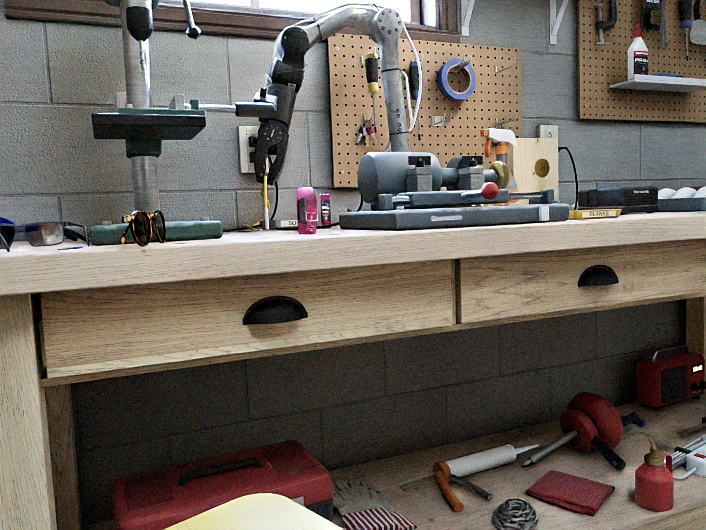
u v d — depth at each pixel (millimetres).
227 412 1490
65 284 735
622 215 1367
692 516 1333
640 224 1116
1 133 1256
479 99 1695
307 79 1514
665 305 2085
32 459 774
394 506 1353
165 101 1382
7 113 1258
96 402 1366
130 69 1074
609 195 1459
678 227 1157
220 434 1486
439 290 1016
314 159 1536
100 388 1368
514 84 1739
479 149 1706
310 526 533
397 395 1681
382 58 1352
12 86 1259
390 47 1337
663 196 1611
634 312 2028
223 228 1455
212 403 1473
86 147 1323
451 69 1632
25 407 767
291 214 1521
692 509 1332
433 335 1715
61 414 1241
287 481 1116
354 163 1555
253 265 827
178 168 1404
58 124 1298
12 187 1271
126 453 1400
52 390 1231
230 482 1117
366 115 1560
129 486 1113
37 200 1291
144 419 1411
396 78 1354
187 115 926
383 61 1352
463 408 1773
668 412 1875
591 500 1318
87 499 1373
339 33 1515
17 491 769
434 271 1009
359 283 955
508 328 1820
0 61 1247
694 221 1174
